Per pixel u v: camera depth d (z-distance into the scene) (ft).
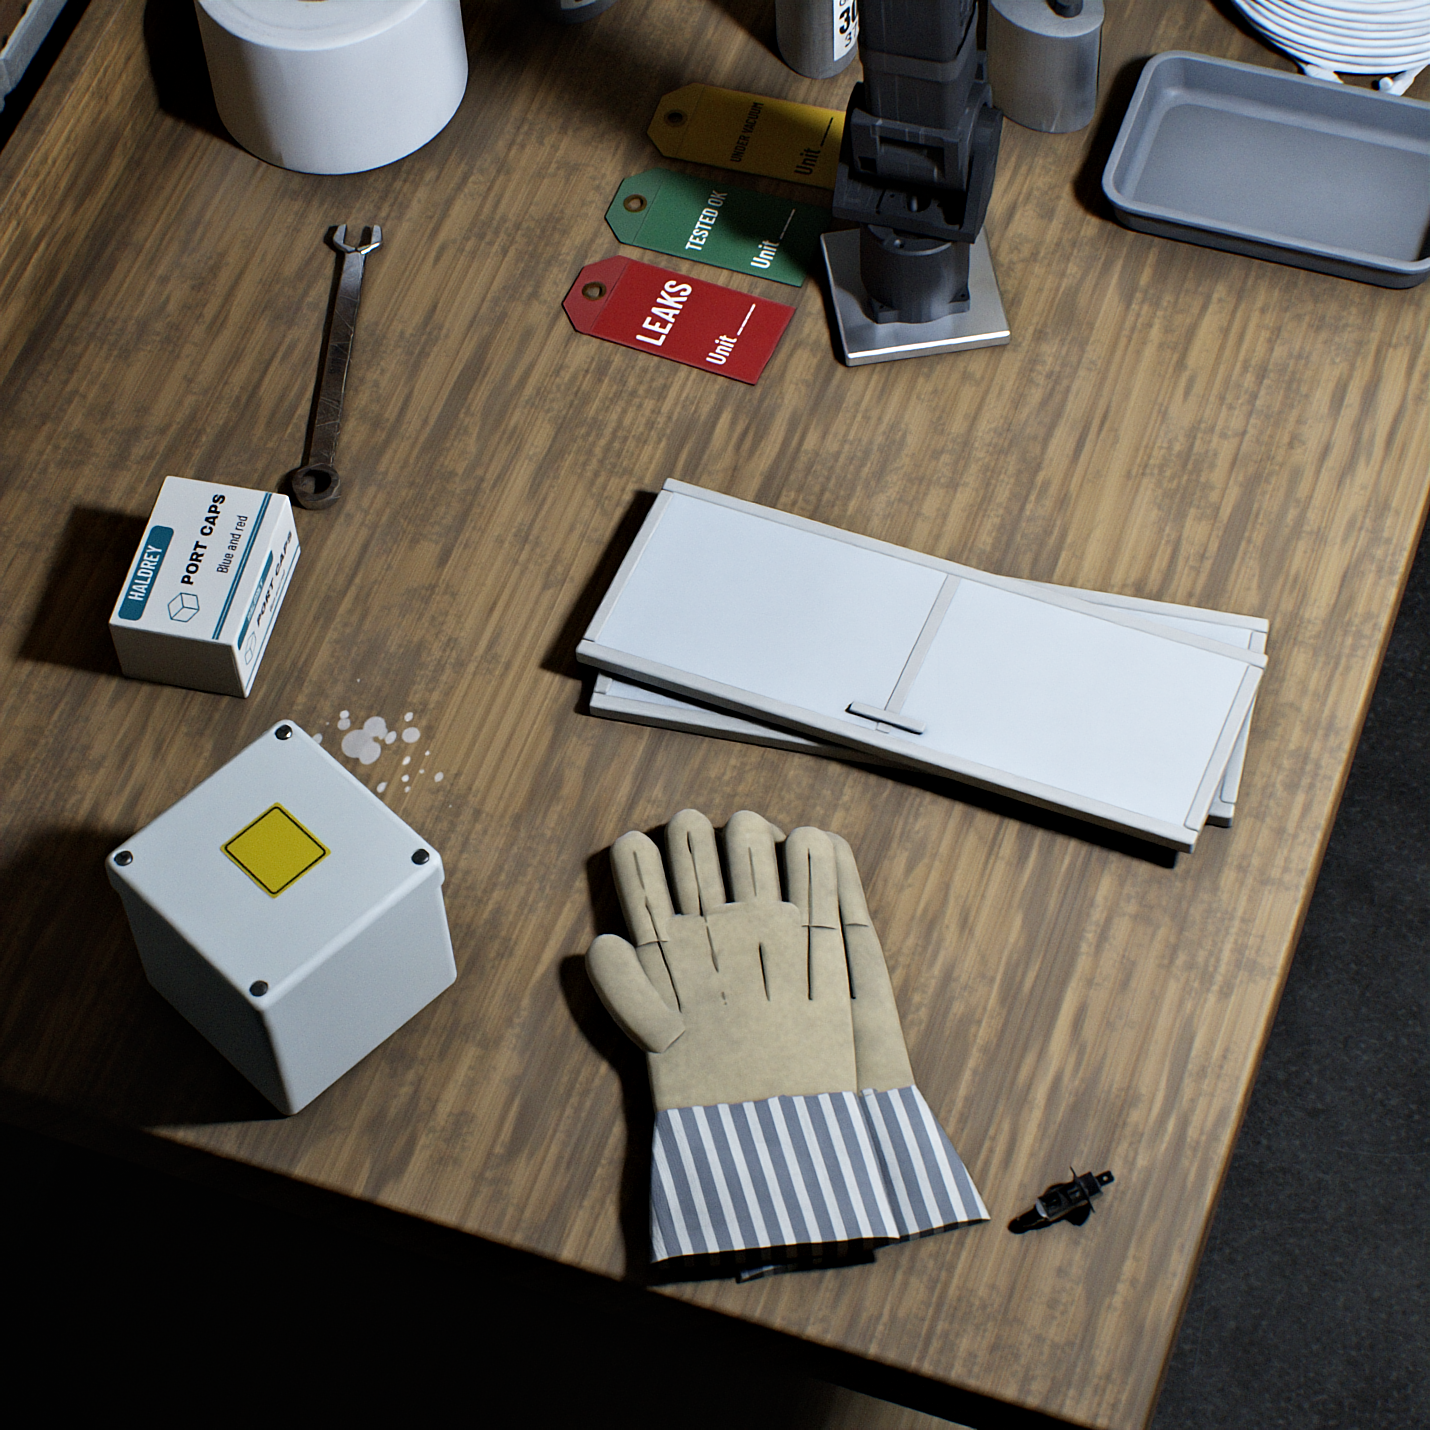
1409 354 6.666
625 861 6.114
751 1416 8.083
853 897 6.089
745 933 6.005
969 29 6.233
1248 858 6.104
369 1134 5.947
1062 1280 5.709
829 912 6.020
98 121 6.991
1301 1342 8.780
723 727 6.291
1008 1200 5.792
